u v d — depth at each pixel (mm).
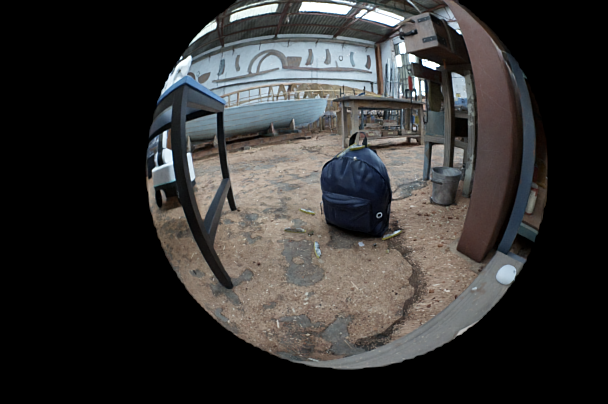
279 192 1403
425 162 1524
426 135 1465
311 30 8188
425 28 728
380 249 754
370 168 758
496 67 346
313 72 9317
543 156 818
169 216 795
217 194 763
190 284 329
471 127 996
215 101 704
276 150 3307
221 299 370
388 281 565
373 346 282
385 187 763
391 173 1782
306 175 1806
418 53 912
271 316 382
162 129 655
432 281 514
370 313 428
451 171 1176
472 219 569
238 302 397
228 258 625
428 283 513
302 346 273
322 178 872
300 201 1249
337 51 9521
